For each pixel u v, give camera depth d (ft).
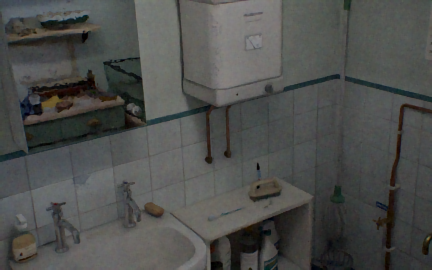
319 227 9.659
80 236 6.881
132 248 6.967
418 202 8.131
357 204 9.161
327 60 8.670
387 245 8.631
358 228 9.282
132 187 7.253
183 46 6.909
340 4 8.488
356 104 8.652
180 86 7.265
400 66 7.849
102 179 6.971
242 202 7.863
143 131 7.108
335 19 8.518
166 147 7.378
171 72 7.129
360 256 9.413
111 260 6.840
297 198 7.918
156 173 7.404
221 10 6.228
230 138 7.965
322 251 9.885
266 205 7.755
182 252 6.875
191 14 6.571
